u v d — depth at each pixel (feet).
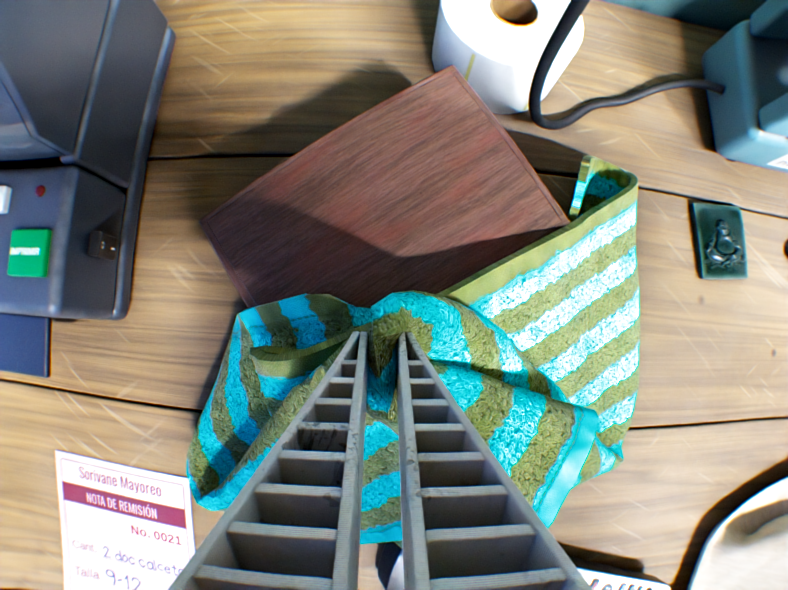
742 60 0.698
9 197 0.553
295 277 0.634
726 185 0.847
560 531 0.809
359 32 0.839
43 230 0.542
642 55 0.855
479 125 0.649
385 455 0.585
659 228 0.838
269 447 0.553
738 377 0.831
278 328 0.596
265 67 0.831
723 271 0.819
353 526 0.212
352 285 0.635
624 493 0.815
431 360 0.494
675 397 0.825
